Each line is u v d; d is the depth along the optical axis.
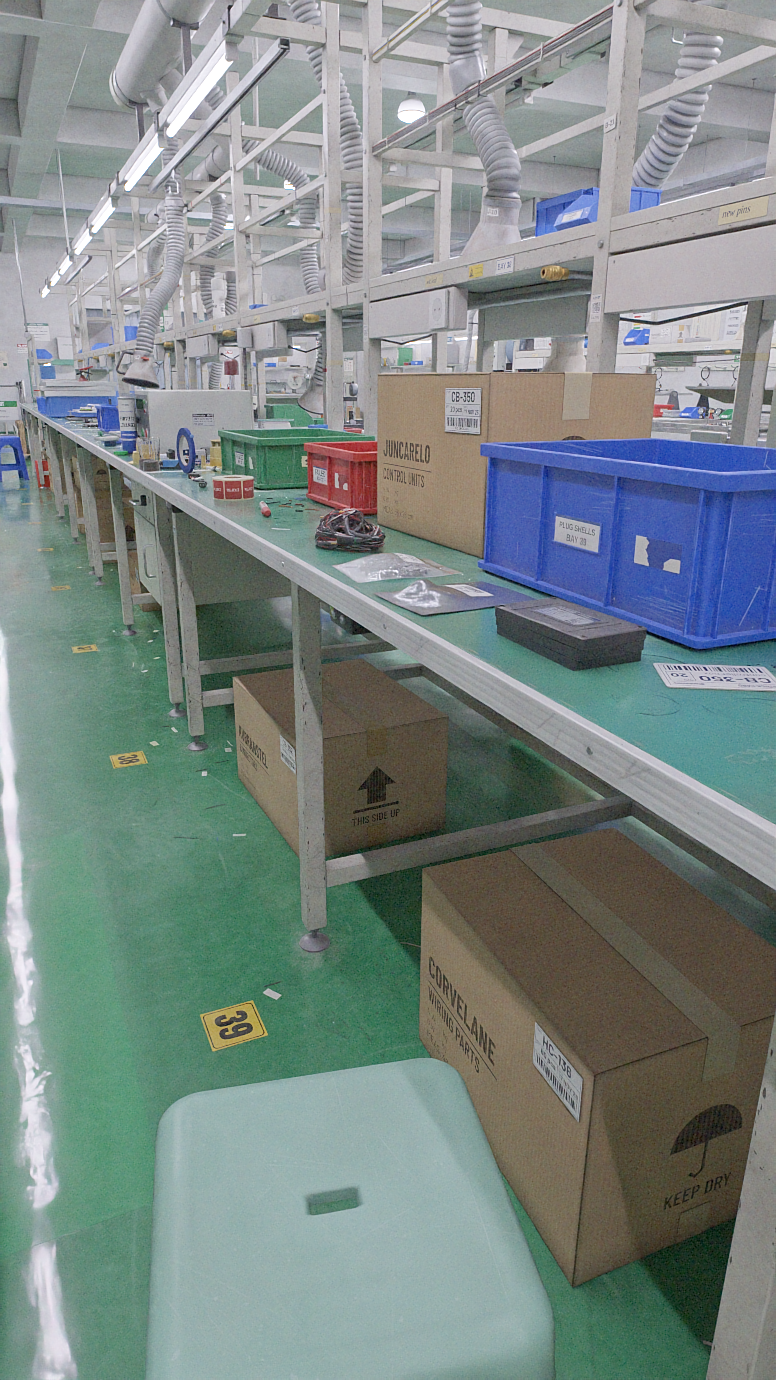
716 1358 0.695
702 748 0.616
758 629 0.860
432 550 1.333
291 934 1.726
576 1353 0.984
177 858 1.999
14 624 3.904
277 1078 1.370
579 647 0.766
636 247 1.420
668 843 2.072
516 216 2.081
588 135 8.904
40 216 13.231
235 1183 0.670
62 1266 1.078
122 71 3.856
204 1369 0.543
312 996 1.552
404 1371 0.545
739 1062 1.037
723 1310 0.679
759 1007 1.048
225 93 7.643
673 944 1.164
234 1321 0.572
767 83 7.336
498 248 1.780
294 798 1.964
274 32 2.358
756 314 1.658
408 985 1.582
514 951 1.149
